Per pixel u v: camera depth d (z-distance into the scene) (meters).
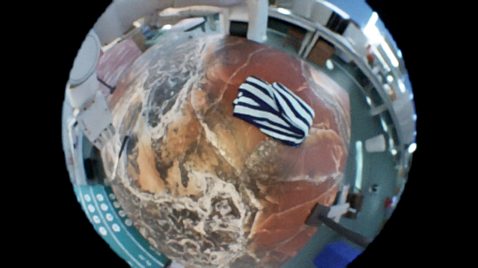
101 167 0.678
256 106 0.193
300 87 0.226
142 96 0.227
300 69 0.252
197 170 0.165
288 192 0.149
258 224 0.130
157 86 0.235
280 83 0.216
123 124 0.196
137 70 0.288
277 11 0.830
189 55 0.279
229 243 0.113
